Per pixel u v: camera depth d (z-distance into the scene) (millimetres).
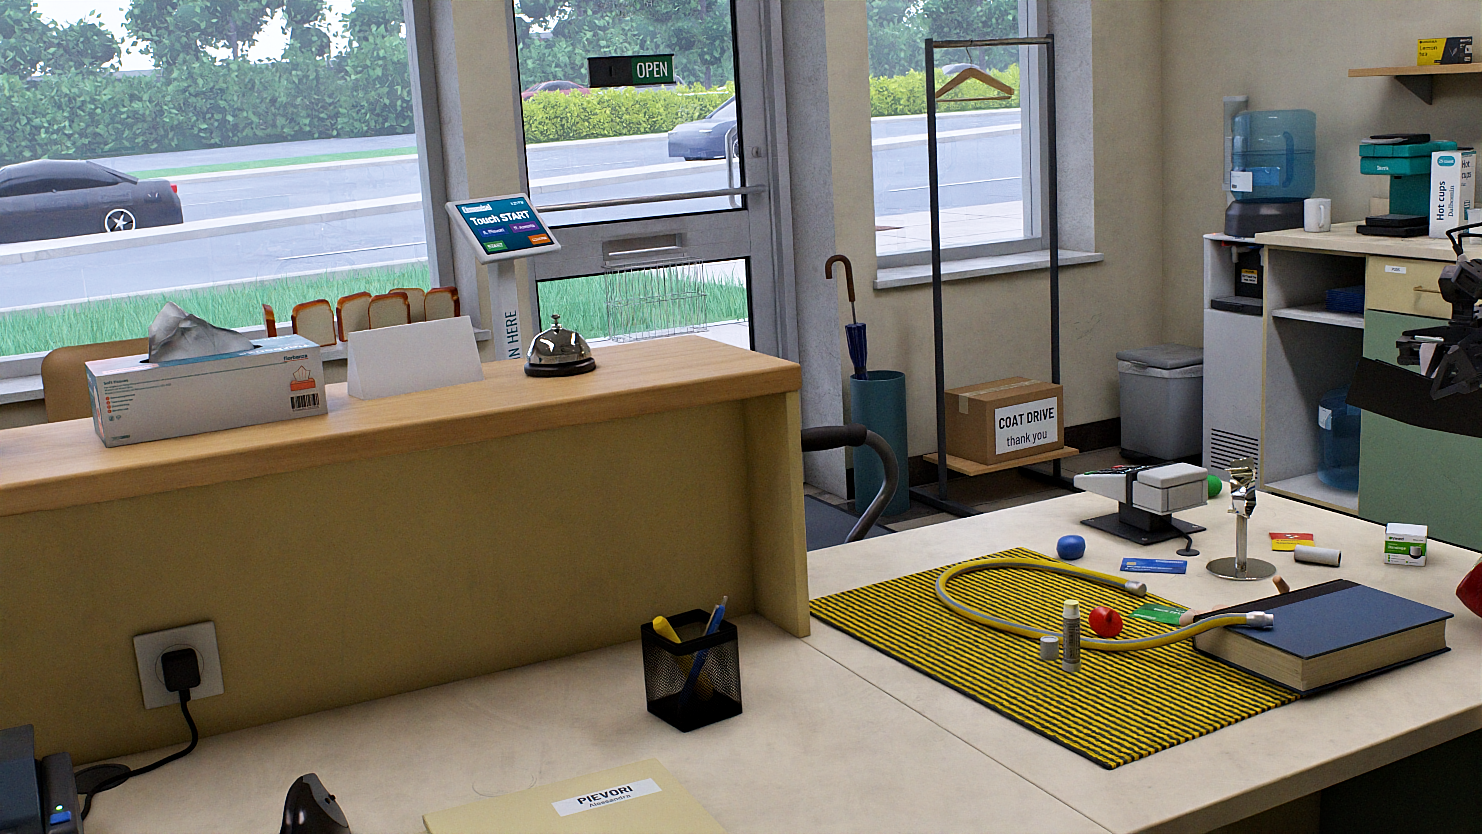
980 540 2101
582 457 1722
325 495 1591
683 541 1802
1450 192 3965
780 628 1802
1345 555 1937
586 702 1611
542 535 1715
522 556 1708
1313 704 1489
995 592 1870
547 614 1735
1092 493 2303
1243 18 4959
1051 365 4973
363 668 1642
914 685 1605
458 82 4193
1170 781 1347
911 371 5069
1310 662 1501
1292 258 4428
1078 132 5332
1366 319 4056
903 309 5013
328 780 1453
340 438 1468
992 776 1381
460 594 1681
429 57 4390
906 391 5074
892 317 4998
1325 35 4658
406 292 4369
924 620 1787
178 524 1525
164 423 1488
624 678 1673
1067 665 1602
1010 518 2198
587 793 1357
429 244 4560
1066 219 5468
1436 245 3860
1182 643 1663
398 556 1640
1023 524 2164
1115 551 2015
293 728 1584
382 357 1651
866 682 1621
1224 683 1546
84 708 1511
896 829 1293
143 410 1475
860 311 4935
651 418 1754
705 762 1448
